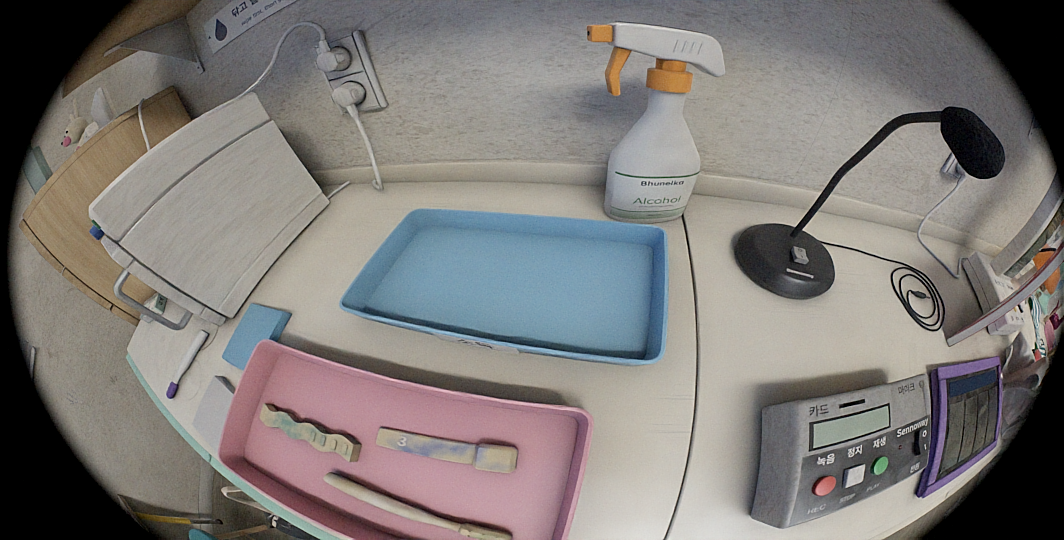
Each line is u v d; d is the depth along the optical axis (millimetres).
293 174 300
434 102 286
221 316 222
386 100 283
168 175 142
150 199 129
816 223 284
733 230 284
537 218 276
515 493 132
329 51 199
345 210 363
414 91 273
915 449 56
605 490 132
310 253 307
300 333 229
